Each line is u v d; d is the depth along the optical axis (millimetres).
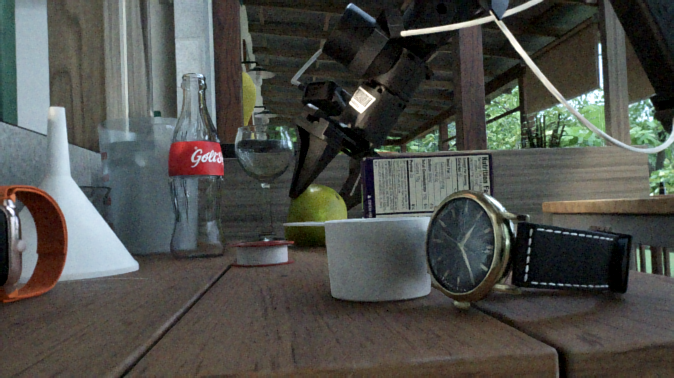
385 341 164
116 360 155
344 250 238
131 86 889
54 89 1002
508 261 191
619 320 179
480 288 194
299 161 610
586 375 149
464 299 201
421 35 606
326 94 661
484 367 146
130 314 229
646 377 150
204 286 312
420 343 160
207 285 319
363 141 625
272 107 10567
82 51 1009
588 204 688
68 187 415
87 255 391
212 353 159
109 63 1034
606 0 978
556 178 957
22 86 2464
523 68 6147
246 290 287
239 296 267
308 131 592
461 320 189
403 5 5126
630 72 4251
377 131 616
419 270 239
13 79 967
